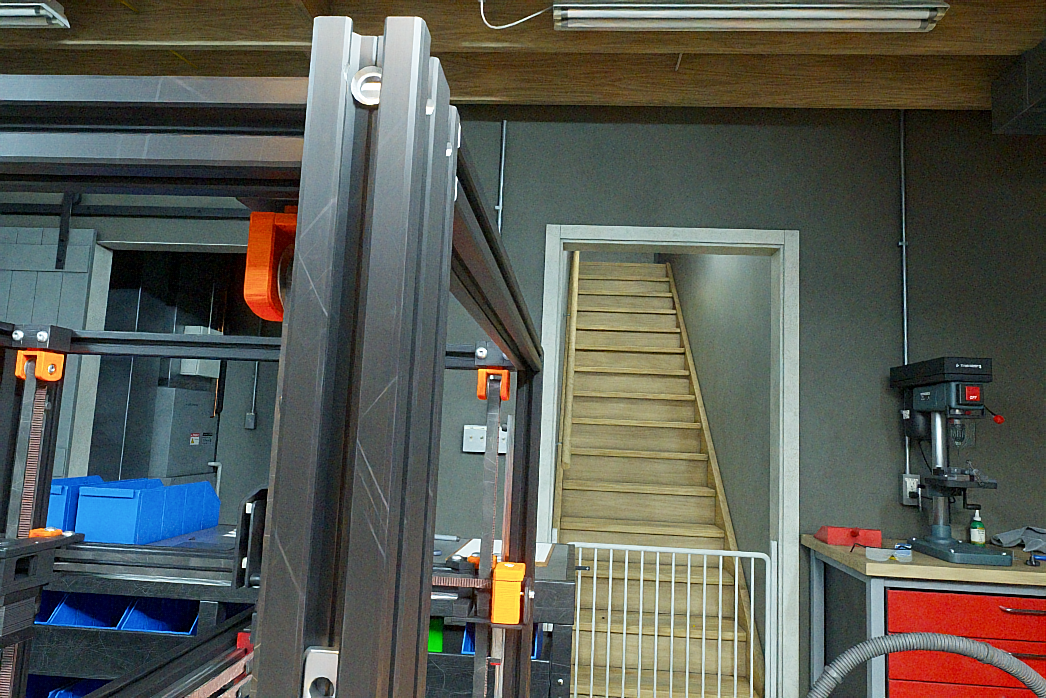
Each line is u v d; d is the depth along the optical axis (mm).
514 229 3056
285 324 164
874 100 2800
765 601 3060
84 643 1459
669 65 2876
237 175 146
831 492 2837
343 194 124
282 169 142
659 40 2465
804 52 2451
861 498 2826
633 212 3029
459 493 2938
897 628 2180
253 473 4734
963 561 2243
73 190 161
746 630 3208
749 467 3425
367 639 109
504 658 550
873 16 2199
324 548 117
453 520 2927
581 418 4604
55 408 634
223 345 602
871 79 2811
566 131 3093
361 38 128
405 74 120
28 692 1674
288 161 141
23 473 574
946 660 2160
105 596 1693
